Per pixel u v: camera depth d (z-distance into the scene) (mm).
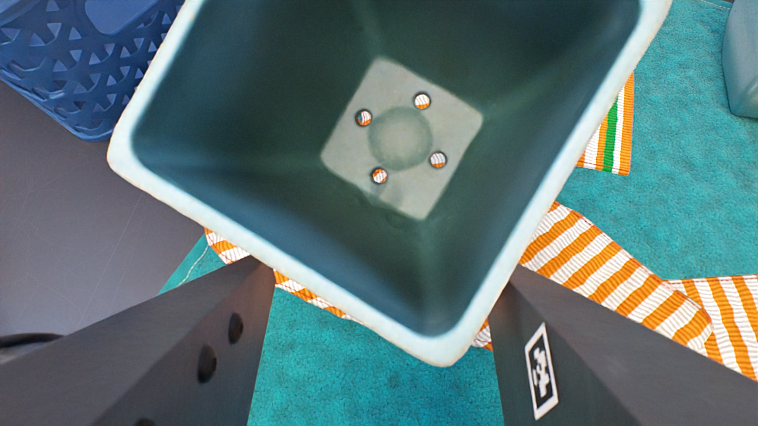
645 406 53
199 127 128
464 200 164
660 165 319
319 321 279
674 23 373
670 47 363
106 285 296
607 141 324
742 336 266
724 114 335
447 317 107
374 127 184
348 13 164
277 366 269
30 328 286
